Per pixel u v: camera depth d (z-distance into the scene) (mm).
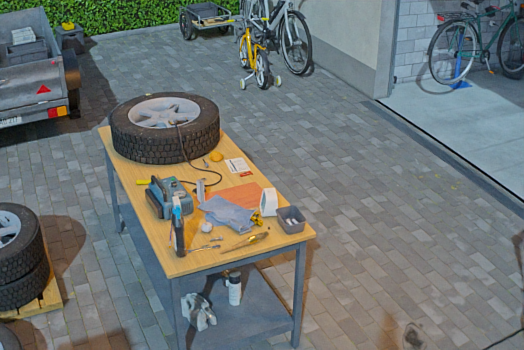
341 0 5908
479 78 6434
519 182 4377
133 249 3668
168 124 3155
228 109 5560
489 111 5601
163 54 7012
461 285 3332
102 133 3418
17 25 5983
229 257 2408
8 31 5966
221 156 3119
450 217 3969
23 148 4882
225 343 2710
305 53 6898
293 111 5522
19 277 3006
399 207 4089
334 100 5764
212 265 2381
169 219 2626
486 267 3469
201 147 3109
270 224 2615
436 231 3826
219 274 3161
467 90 6084
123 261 3560
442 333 2989
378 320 3105
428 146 4922
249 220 2577
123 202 4146
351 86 6104
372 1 5405
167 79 6266
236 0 8293
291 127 5224
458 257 3571
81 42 7050
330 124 5277
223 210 2675
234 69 6525
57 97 4557
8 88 4331
